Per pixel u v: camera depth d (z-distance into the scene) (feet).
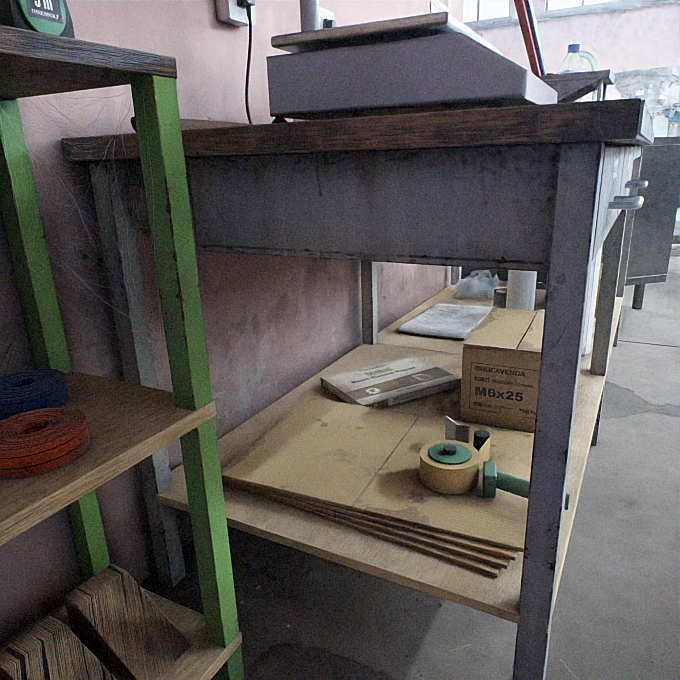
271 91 2.410
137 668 2.665
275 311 4.752
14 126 2.511
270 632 3.320
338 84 2.273
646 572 3.689
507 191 2.095
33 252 2.662
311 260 5.168
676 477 4.735
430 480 3.193
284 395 5.044
